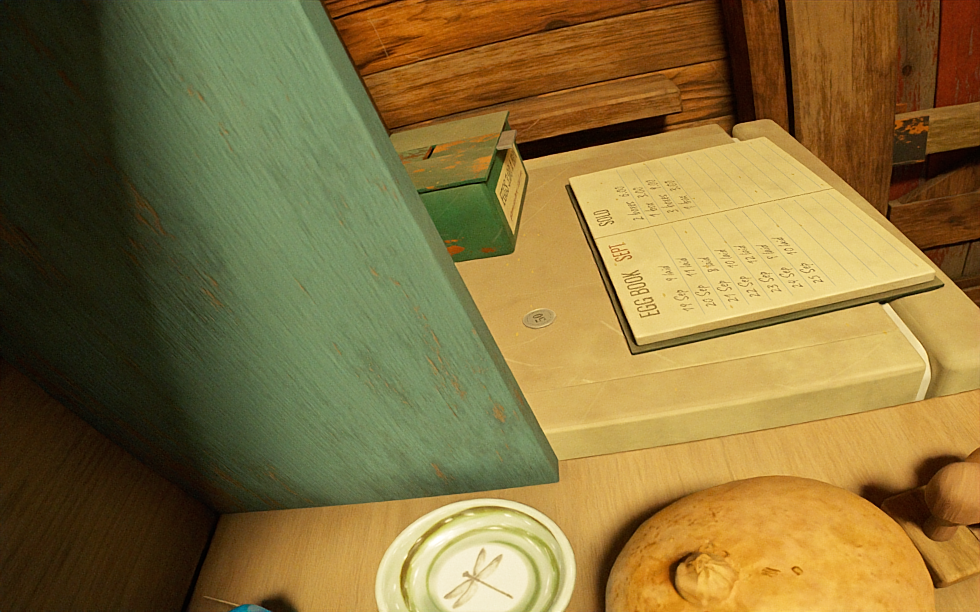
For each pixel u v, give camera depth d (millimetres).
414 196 202
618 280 443
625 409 357
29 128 165
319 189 186
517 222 569
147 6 140
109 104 161
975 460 220
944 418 289
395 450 299
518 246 548
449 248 538
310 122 169
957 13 732
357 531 329
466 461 306
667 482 307
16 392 252
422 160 544
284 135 172
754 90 701
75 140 169
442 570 287
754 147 570
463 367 250
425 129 625
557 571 266
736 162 552
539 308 463
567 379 391
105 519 279
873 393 339
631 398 363
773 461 300
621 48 747
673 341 390
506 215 531
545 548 280
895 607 155
